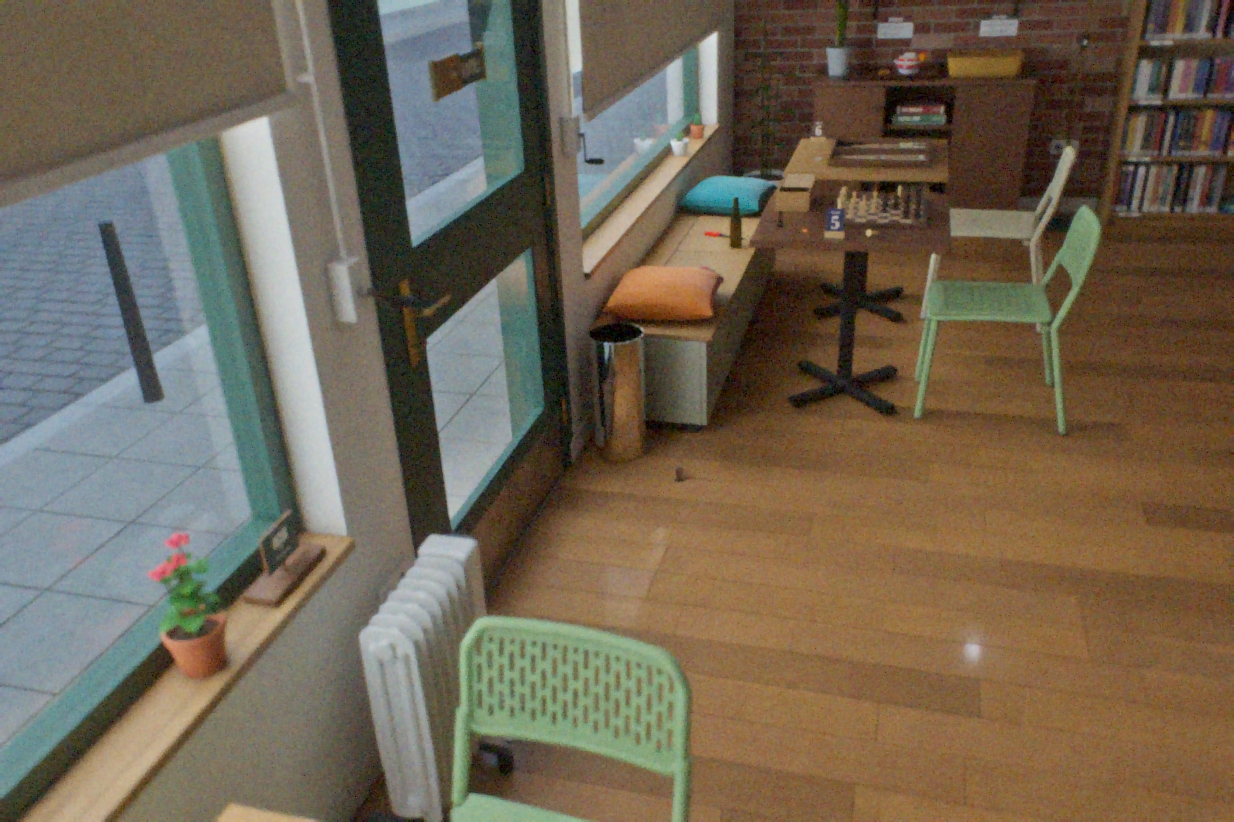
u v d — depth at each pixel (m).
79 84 1.404
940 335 4.761
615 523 3.467
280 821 1.447
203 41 1.636
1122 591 3.011
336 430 2.203
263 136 1.899
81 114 1.411
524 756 2.543
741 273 4.409
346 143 2.150
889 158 4.704
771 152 6.373
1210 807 2.314
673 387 3.931
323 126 1.998
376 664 2.092
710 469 3.760
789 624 2.947
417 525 2.604
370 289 2.144
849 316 4.104
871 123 6.056
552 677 1.812
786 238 3.734
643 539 3.372
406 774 2.232
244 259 2.032
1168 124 5.774
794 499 3.547
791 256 5.891
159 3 1.537
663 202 4.972
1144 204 5.983
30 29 1.322
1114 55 5.933
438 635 2.197
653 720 1.753
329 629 2.244
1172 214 5.943
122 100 1.480
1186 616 2.899
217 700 1.848
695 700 2.689
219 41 1.673
